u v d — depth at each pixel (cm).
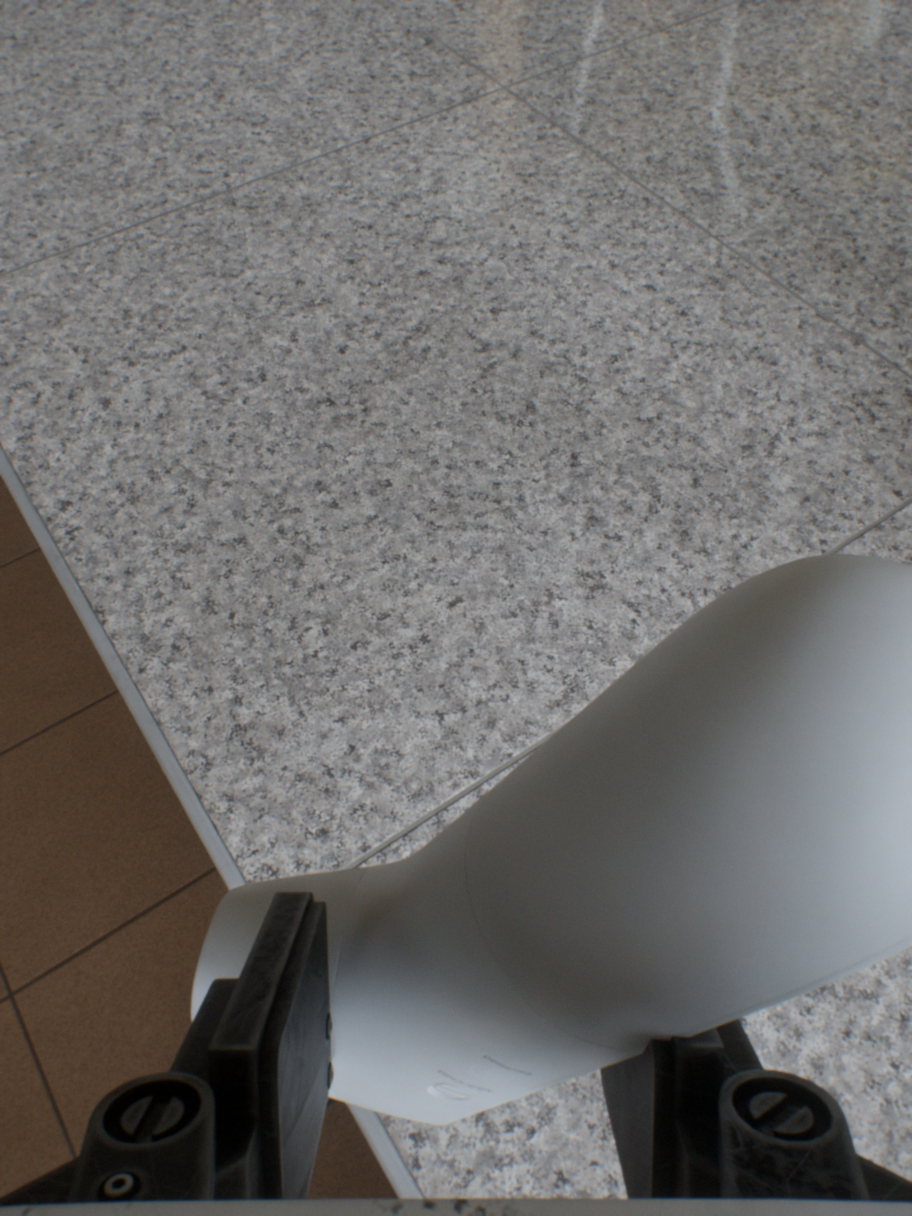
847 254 39.3
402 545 30.8
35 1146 97.4
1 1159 96.8
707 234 40.1
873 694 7.0
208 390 35.0
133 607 29.5
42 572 139.3
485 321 37.1
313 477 32.5
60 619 134.5
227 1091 9.9
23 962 107.8
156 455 33.1
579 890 9.2
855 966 7.9
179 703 27.6
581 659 28.3
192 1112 9.5
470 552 30.6
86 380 35.3
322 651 28.5
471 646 28.6
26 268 39.2
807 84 47.1
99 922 110.3
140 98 46.9
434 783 26.1
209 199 41.9
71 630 133.5
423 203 41.6
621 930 8.9
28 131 45.2
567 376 35.2
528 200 41.6
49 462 33.0
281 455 33.1
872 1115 21.4
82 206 41.7
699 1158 9.3
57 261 39.5
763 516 31.3
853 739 6.9
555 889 9.5
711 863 7.8
